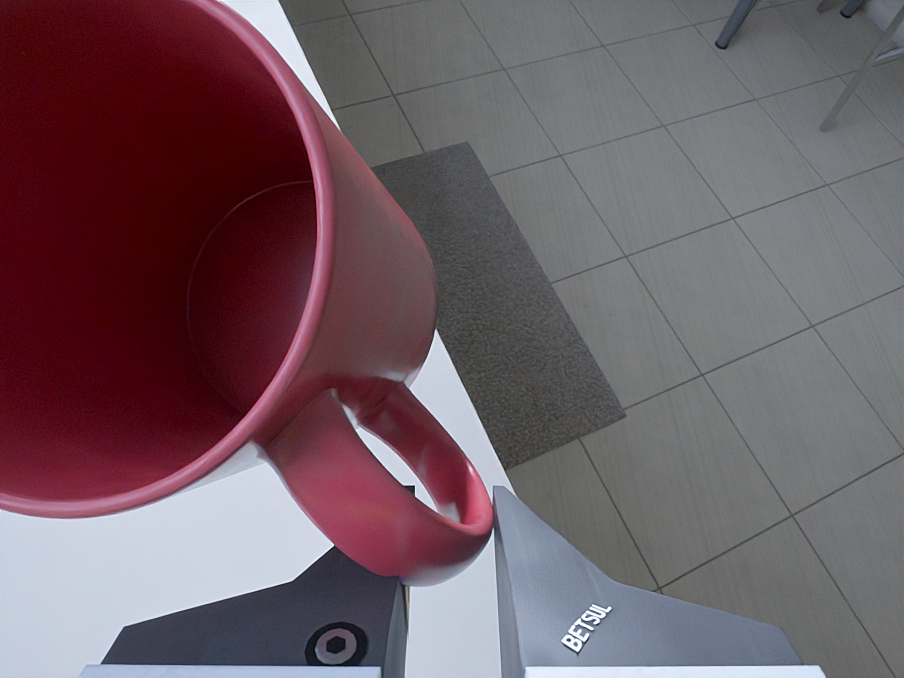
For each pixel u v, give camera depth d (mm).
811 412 1306
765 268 1462
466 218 1419
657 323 1360
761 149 1636
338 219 81
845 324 1417
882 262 1511
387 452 257
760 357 1352
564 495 1169
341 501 90
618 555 1131
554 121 1596
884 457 1279
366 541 92
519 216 1447
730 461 1237
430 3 1745
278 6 368
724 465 1231
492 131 1556
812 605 1130
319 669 74
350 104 1543
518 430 1208
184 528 235
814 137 1681
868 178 1635
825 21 1921
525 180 1498
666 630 83
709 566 1140
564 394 1253
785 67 1799
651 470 1210
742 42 1827
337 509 91
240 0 366
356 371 107
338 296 84
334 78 1576
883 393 1347
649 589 1111
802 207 1561
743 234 1500
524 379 1257
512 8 1776
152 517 236
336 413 96
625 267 1417
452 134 1537
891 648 1112
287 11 1667
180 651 79
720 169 1587
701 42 1804
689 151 1603
